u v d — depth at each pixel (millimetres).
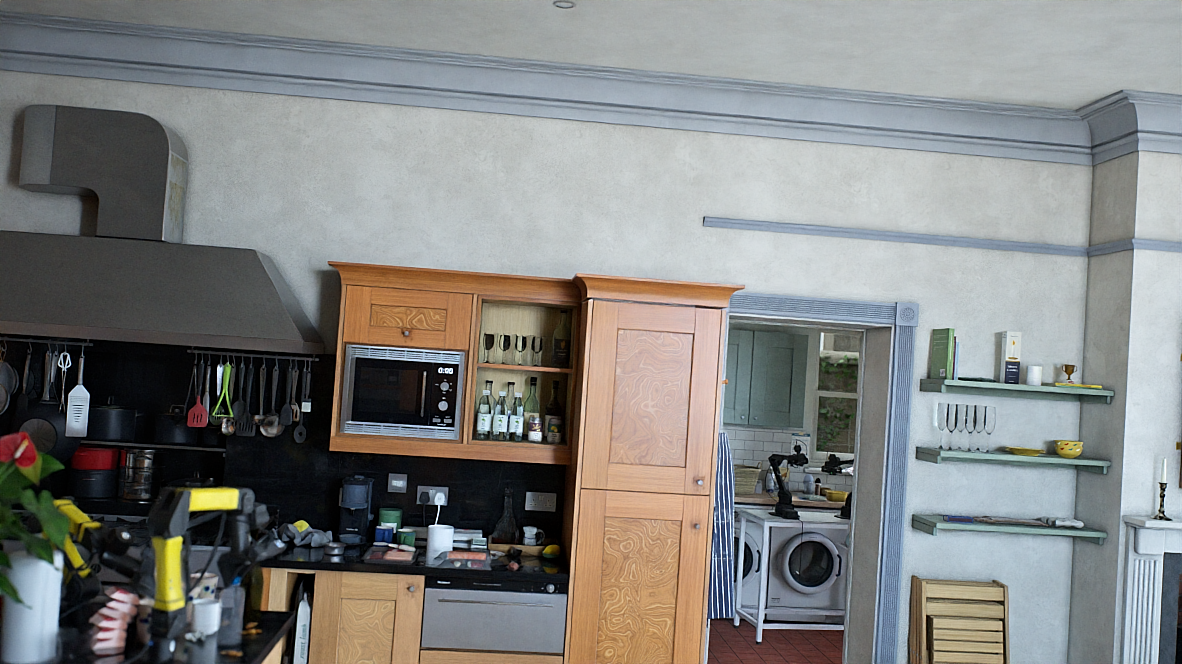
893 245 5388
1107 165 5358
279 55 5079
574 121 5261
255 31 4854
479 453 4820
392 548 4682
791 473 8507
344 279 4783
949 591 5229
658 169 5292
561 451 4853
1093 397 5303
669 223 5290
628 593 4540
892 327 5376
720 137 5324
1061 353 5451
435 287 4818
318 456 5090
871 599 5392
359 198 5159
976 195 5434
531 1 4204
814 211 5357
